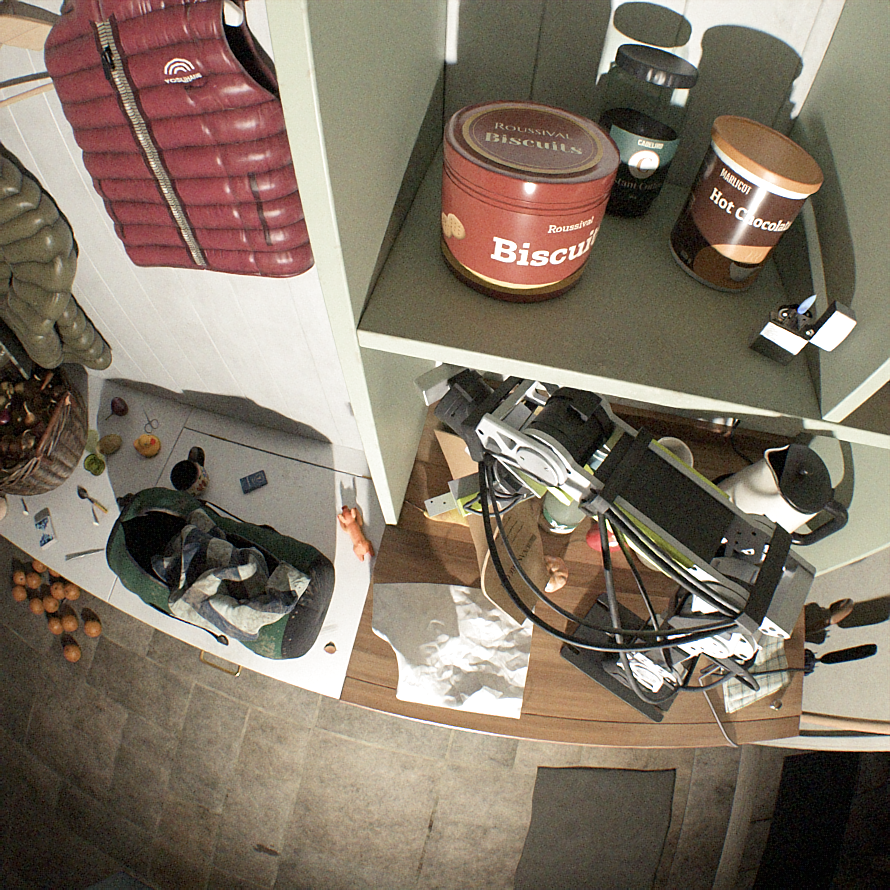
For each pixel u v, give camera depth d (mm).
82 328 973
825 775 977
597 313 347
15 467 1006
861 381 256
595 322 341
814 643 852
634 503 323
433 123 433
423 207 413
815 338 293
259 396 1144
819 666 797
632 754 1159
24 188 602
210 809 977
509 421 435
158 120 427
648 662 470
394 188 350
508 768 1150
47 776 882
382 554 725
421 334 328
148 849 822
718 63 347
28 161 603
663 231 413
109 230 727
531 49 388
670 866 879
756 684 341
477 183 278
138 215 556
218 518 982
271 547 912
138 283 847
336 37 187
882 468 533
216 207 528
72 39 339
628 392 320
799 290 352
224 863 857
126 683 1191
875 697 573
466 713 584
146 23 332
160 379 1223
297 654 836
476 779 1127
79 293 936
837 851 734
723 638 312
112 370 1273
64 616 1237
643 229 412
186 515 939
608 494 315
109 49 347
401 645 600
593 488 332
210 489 1178
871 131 246
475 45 396
